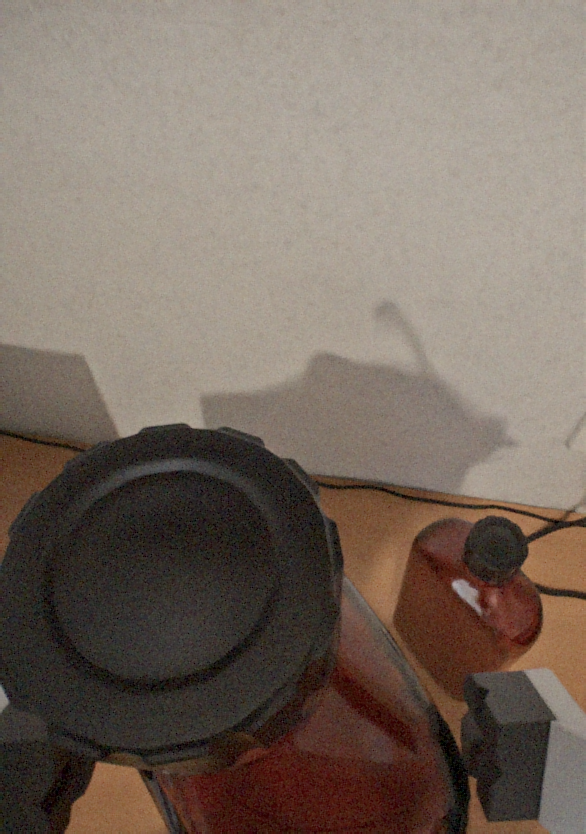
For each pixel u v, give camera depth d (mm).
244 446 59
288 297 387
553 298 361
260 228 345
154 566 50
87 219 354
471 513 554
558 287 354
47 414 542
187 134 302
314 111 285
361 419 487
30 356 473
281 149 304
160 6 253
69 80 285
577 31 242
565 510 568
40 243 374
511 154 291
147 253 371
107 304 413
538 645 486
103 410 524
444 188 311
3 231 369
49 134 310
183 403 500
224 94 283
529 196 308
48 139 312
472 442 495
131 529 52
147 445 58
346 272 364
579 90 262
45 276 397
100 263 382
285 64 268
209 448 58
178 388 484
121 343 446
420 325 392
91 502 55
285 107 285
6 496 529
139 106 292
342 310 390
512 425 469
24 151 320
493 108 274
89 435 563
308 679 54
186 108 291
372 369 434
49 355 469
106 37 266
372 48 258
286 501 56
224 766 55
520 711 90
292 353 431
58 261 385
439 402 456
